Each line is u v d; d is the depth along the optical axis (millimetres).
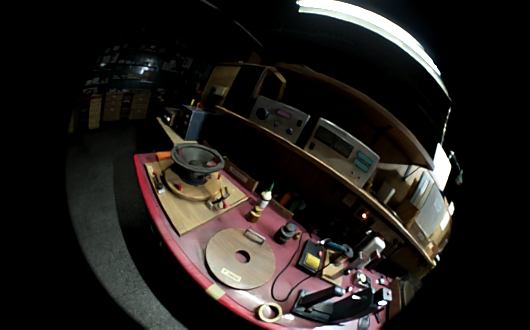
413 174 374
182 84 2970
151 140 1904
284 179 820
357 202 606
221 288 194
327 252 411
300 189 777
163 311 214
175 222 279
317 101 641
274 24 1244
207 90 1059
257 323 126
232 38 1865
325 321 121
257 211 432
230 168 659
